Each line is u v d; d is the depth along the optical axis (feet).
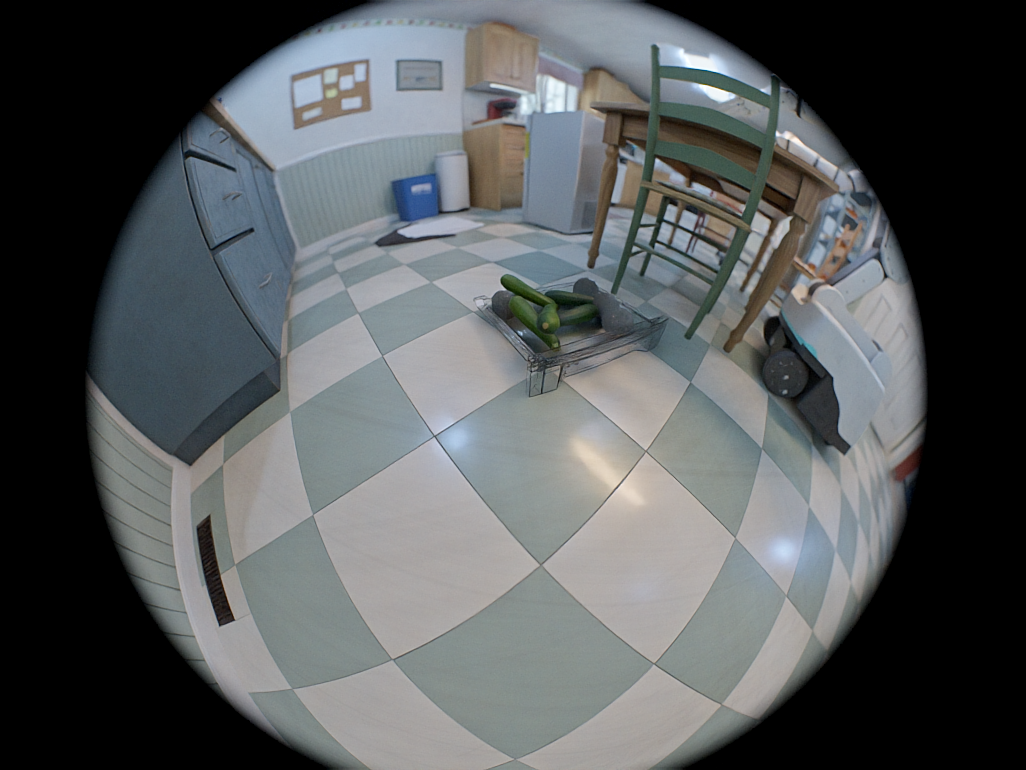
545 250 3.587
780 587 0.587
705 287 3.375
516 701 0.511
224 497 0.970
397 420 1.540
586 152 2.879
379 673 0.547
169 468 0.673
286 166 2.447
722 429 1.501
